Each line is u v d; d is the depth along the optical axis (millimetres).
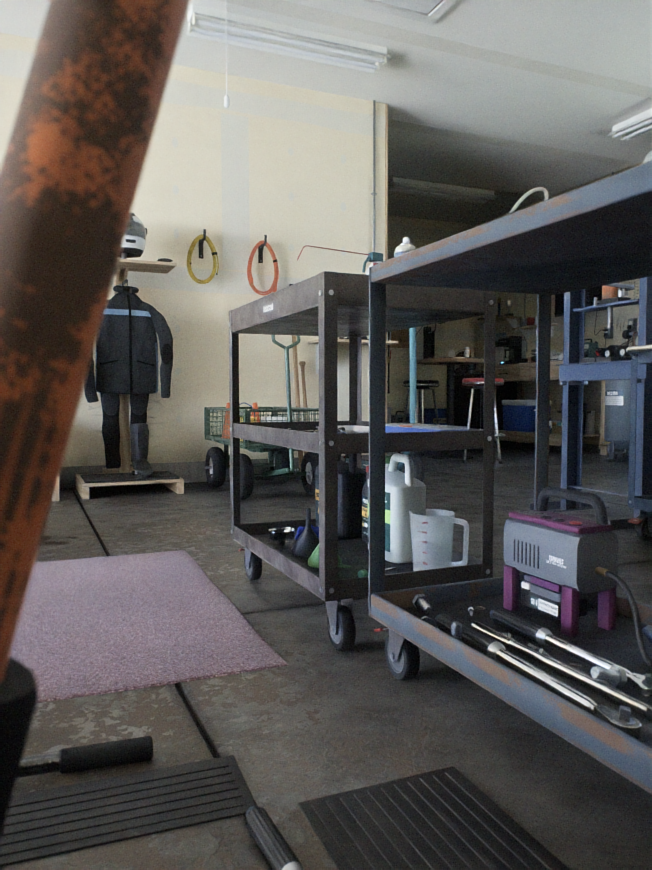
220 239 4758
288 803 1001
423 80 4815
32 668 1488
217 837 924
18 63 4215
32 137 172
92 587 2119
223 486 4533
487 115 5418
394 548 1854
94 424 4497
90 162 175
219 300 4778
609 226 938
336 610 1582
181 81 4600
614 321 6837
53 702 1333
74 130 173
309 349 5058
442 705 1317
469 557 1794
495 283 1412
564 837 923
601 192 841
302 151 4958
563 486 3547
